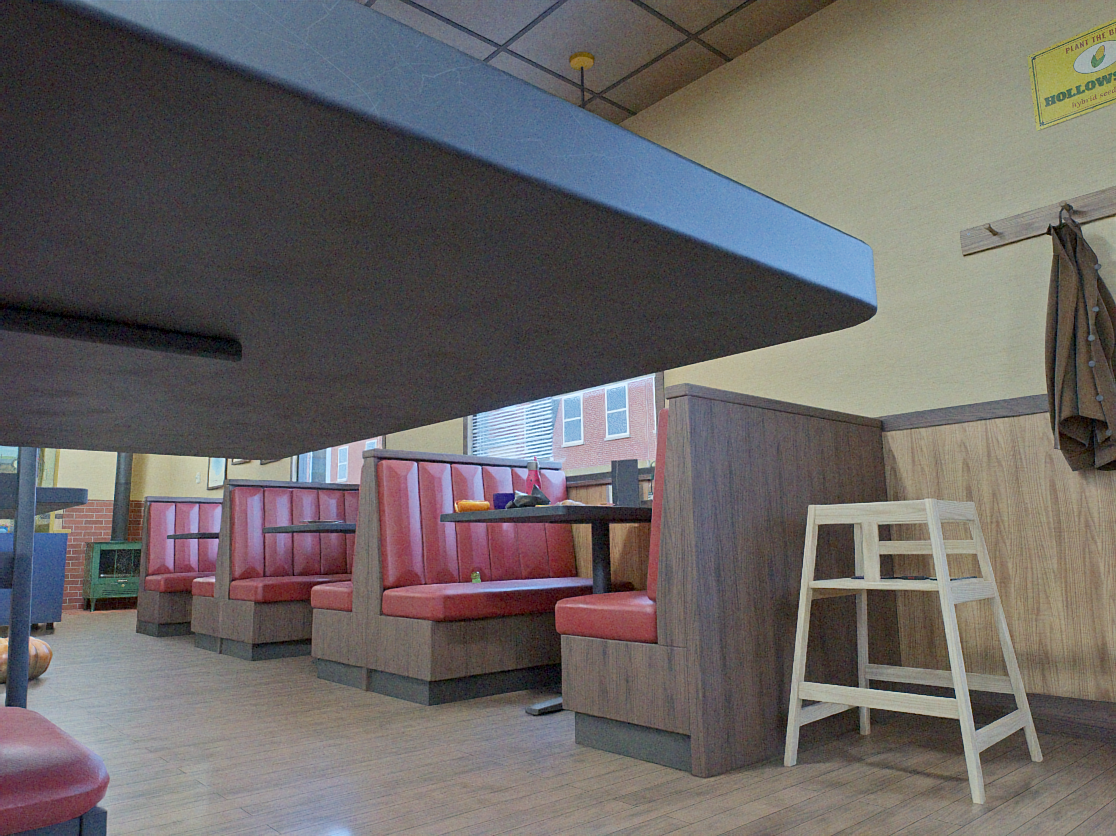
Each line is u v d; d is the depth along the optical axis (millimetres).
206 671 4157
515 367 474
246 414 619
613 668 2386
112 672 4180
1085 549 2492
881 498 2937
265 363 453
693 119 3898
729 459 2359
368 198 243
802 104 3433
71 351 375
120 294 328
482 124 223
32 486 986
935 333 2908
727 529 2307
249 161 218
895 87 3117
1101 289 2497
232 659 4606
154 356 387
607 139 257
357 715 2984
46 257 286
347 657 3632
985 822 1741
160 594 5898
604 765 2246
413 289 328
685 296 344
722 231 293
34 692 3610
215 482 8568
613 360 460
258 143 209
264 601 4525
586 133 251
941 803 1872
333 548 5265
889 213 3086
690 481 2233
